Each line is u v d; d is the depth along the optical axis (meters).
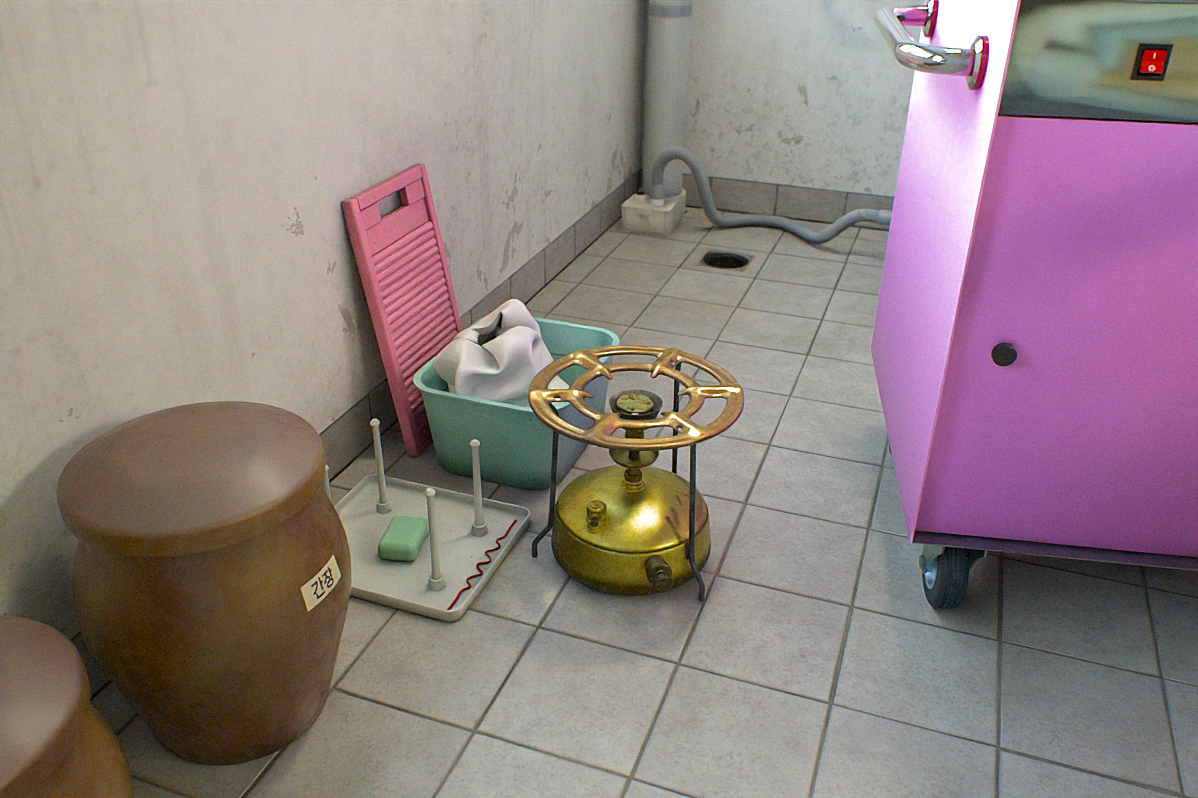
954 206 1.203
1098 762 1.191
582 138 2.543
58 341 1.115
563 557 1.458
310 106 1.469
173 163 1.232
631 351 1.517
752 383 2.035
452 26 1.820
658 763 1.181
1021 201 1.104
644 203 2.828
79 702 0.850
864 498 1.675
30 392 1.092
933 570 1.412
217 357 1.372
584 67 2.470
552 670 1.313
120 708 1.246
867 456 1.792
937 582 1.380
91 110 1.103
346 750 1.192
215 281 1.341
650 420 1.334
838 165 2.844
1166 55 1.014
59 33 1.047
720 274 2.567
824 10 2.676
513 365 1.667
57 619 1.184
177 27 1.199
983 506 1.291
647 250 2.713
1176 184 1.072
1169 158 1.061
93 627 1.043
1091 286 1.137
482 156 2.027
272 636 1.057
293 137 1.444
